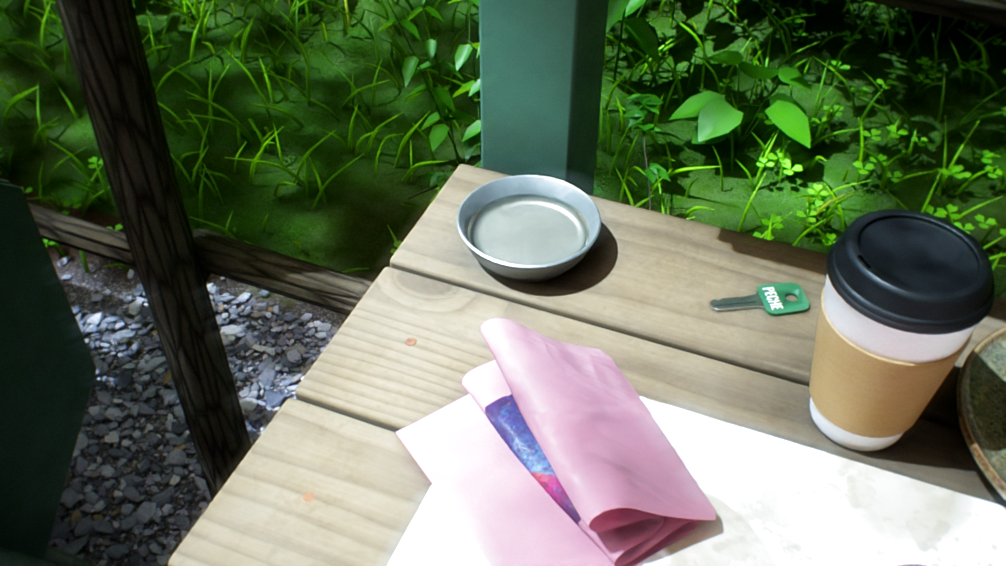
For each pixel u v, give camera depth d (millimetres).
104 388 1585
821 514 438
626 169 1977
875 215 423
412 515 441
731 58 1935
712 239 576
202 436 1284
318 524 437
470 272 555
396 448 467
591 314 532
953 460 464
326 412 483
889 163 1931
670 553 424
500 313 533
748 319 530
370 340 518
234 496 448
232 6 2350
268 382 1586
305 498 447
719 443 466
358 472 458
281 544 430
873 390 427
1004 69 2120
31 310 698
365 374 501
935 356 408
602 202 601
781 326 526
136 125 969
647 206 1894
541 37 559
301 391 494
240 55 2259
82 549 1378
